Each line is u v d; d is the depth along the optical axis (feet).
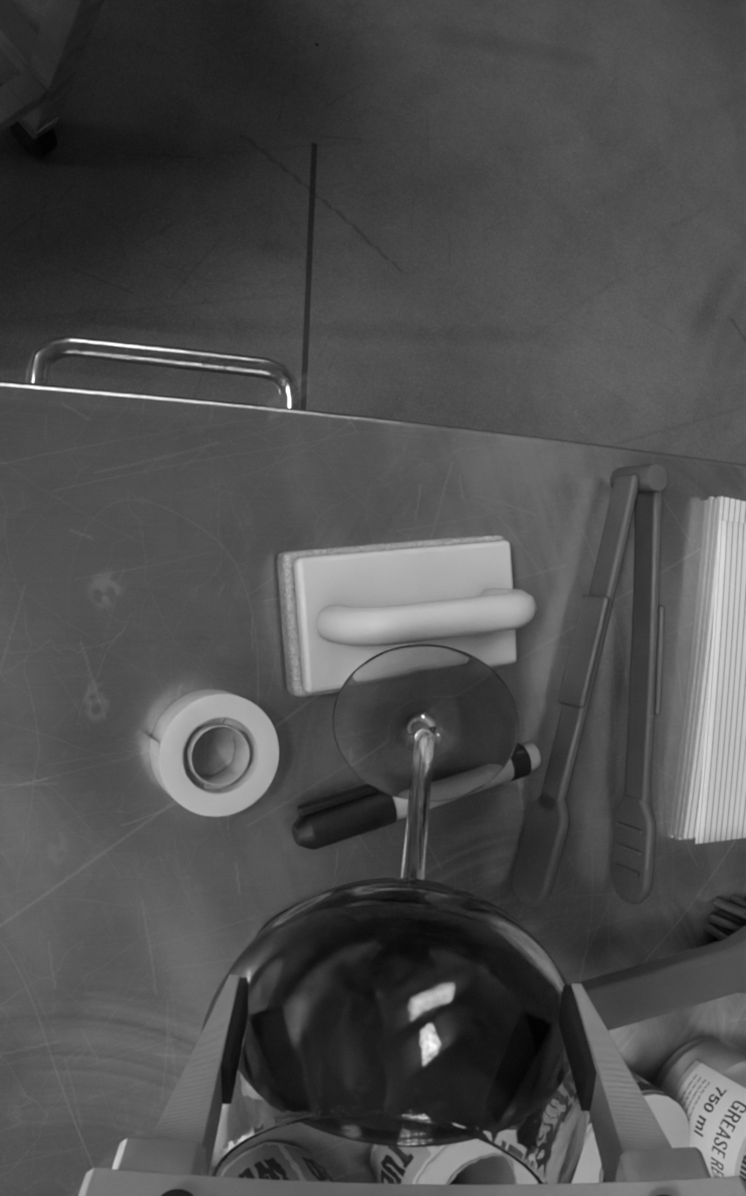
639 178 5.265
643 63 5.264
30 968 1.413
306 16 4.439
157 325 4.233
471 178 4.830
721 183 5.520
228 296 4.355
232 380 4.380
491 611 1.452
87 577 1.428
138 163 4.162
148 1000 1.488
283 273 4.454
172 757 1.425
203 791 1.445
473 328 4.865
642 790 1.764
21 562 1.389
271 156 4.404
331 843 1.550
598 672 1.805
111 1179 0.494
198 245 4.289
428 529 1.649
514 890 1.723
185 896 1.506
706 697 1.864
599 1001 1.606
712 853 1.947
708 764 1.874
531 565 1.735
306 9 4.438
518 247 4.955
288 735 1.564
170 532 1.475
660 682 1.754
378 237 4.637
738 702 1.899
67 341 1.667
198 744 1.506
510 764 1.668
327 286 4.543
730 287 5.562
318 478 1.567
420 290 4.738
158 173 4.200
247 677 1.533
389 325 4.679
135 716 1.465
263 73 4.369
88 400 1.417
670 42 5.345
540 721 1.757
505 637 1.634
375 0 4.579
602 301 5.181
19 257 3.983
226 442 1.504
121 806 1.461
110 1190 0.486
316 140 4.489
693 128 5.424
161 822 1.487
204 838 1.515
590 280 5.145
